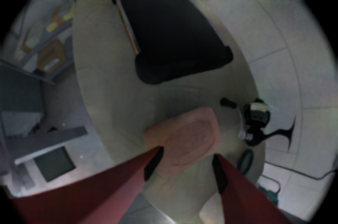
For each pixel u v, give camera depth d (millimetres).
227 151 143
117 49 97
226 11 175
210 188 134
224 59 93
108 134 94
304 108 95
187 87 122
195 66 83
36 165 461
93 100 90
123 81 100
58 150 648
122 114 99
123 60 99
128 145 100
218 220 84
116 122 97
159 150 67
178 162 87
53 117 652
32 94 404
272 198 121
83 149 762
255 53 195
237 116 151
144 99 106
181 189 118
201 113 98
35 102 449
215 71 138
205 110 101
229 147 144
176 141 87
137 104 104
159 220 972
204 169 128
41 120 575
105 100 94
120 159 97
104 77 93
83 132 713
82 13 72
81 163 749
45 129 598
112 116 96
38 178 430
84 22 77
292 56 84
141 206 916
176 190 115
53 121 651
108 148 94
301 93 96
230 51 99
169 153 84
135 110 104
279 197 170
